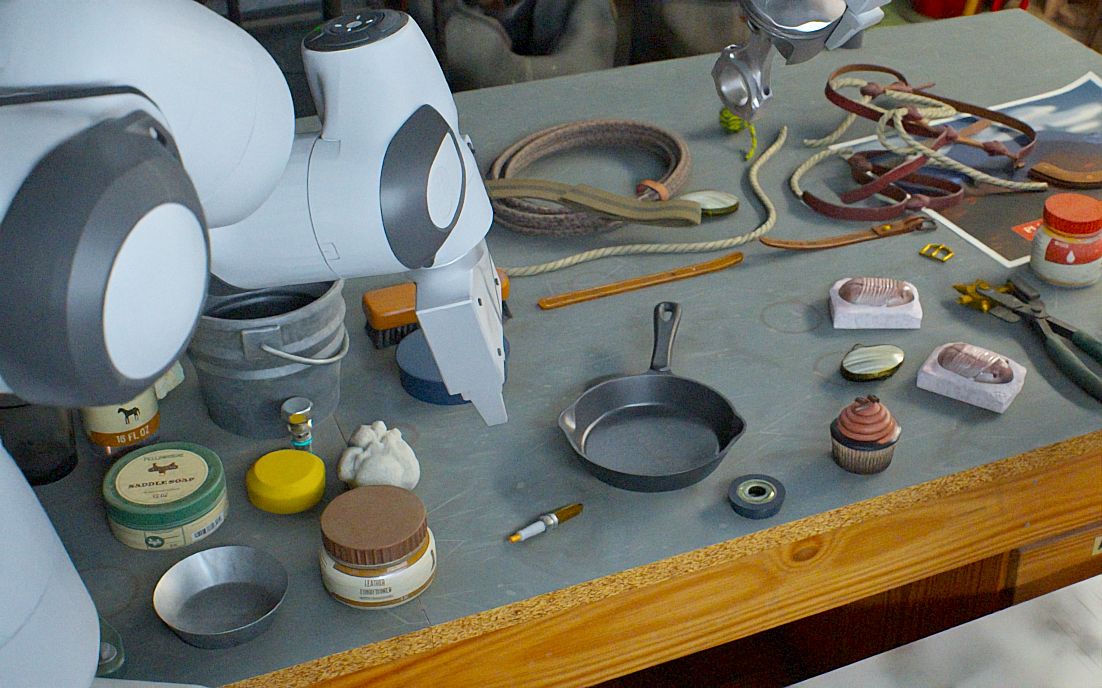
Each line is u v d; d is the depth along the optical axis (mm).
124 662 1155
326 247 947
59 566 645
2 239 536
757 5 1218
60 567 647
